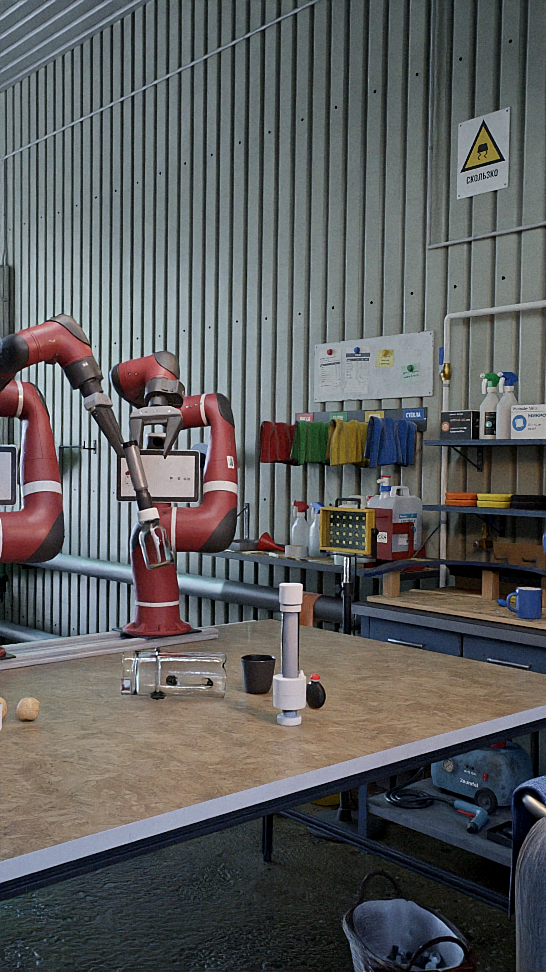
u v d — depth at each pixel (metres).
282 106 4.599
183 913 2.976
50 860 1.381
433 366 3.914
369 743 1.902
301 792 1.726
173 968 2.660
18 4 5.511
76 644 2.827
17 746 1.856
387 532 3.748
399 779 4.067
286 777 1.690
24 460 2.580
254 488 4.765
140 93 5.499
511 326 3.638
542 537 3.545
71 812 1.513
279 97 4.632
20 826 1.455
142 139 5.491
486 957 2.745
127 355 5.618
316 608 4.203
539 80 3.549
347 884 3.191
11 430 6.728
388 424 3.868
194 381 5.133
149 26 5.426
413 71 3.995
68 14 5.597
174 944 2.788
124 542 5.652
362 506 4.028
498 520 3.685
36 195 6.435
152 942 2.799
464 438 3.543
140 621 2.894
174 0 5.246
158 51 5.362
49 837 1.414
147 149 5.451
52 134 6.225
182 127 5.200
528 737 3.593
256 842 3.528
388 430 3.870
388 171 4.098
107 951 2.747
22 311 6.593
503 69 3.666
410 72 4.007
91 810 1.522
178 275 5.252
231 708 2.156
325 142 4.386
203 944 2.790
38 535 2.482
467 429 3.532
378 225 4.141
